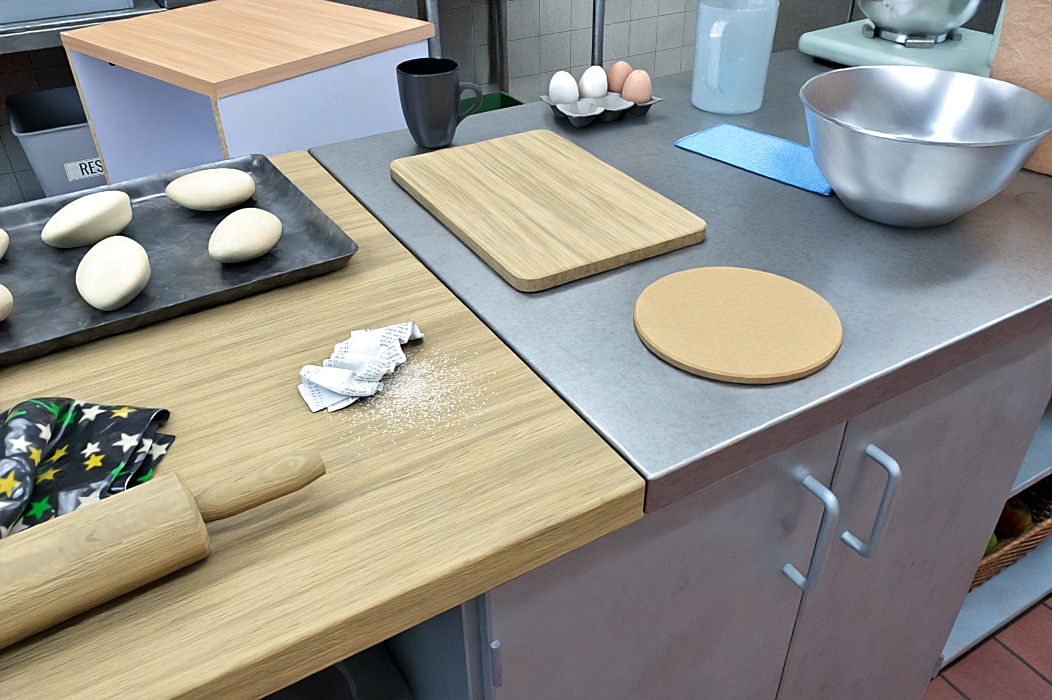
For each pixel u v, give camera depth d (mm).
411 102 1111
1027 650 1531
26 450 585
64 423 660
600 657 745
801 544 844
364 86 1461
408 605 543
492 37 3295
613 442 651
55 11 1991
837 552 899
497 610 631
